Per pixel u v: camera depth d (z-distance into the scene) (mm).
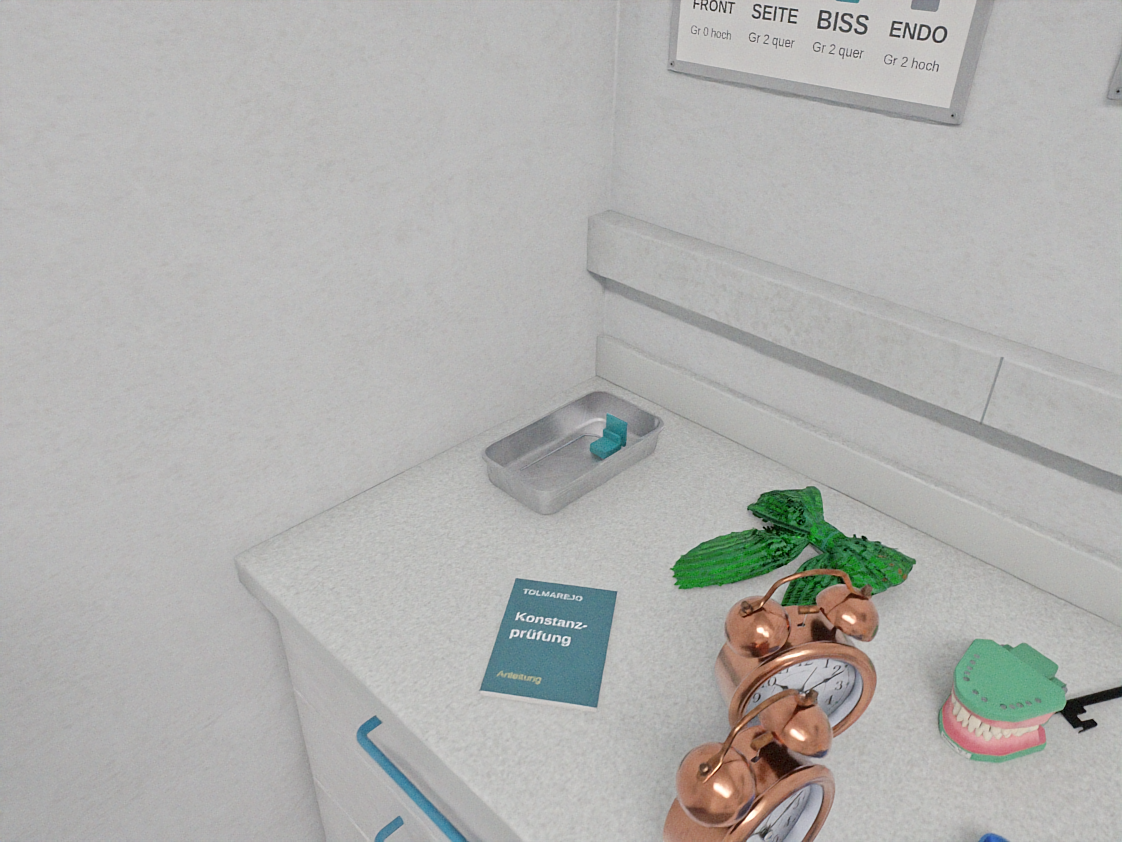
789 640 643
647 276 1038
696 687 755
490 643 794
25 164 627
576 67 962
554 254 1055
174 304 742
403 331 933
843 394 955
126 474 772
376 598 840
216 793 1006
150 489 795
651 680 761
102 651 826
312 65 747
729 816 515
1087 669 781
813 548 908
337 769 1002
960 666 707
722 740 711
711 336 1056
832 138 854
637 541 915
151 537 815
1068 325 768
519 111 929
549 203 1015
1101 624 827
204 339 774
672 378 1106
